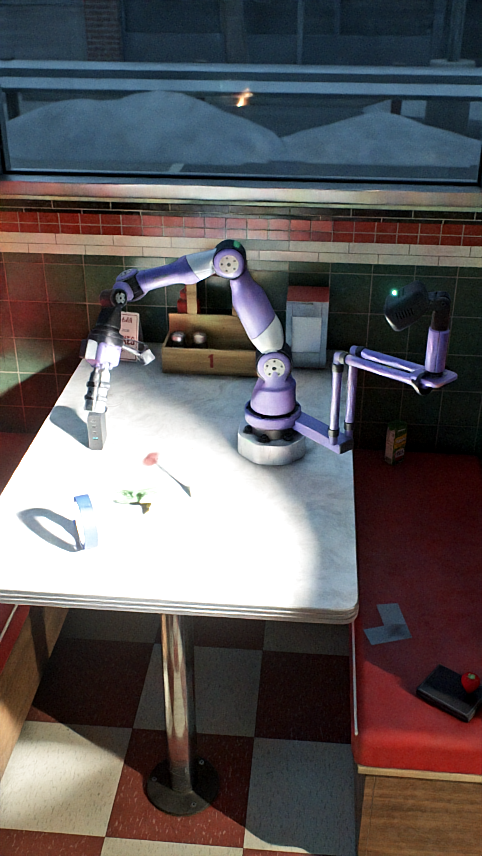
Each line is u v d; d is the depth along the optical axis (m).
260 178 2.237
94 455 1.866
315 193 2.171
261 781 2.051
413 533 2.126
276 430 1.824
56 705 2.251
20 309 2.385
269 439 1.831
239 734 2.172
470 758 1.583
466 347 2.327
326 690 2.301
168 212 2.218
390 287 2.264
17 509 1.687
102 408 1.660
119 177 2.258
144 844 1.906
